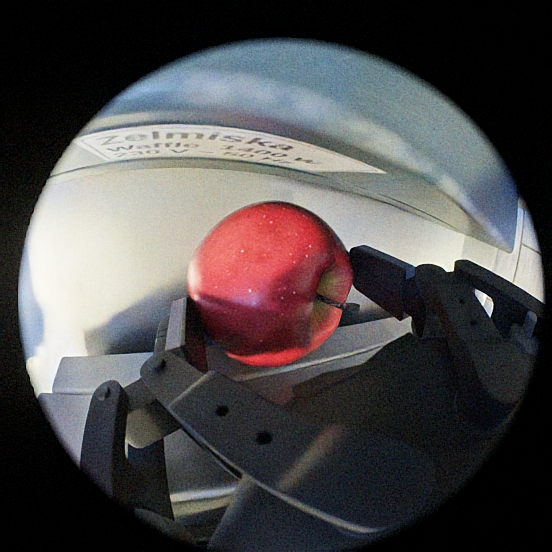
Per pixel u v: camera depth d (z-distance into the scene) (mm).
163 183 103
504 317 53
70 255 90
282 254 77
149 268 118
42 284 83
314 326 100
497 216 77
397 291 86
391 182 64
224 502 63
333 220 158
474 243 253
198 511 60
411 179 50
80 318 105
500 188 73
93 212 89
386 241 190
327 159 52
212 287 80
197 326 97
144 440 51
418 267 77
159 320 132
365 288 109
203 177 111
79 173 54
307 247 80
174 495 52
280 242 78
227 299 79
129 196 97
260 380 116
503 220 87
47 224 74
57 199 72
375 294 102
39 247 75
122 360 107
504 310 52
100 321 113
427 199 73
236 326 81
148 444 52
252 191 127
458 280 73
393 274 85
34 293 80
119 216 98
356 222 168
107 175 85
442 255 248
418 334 75
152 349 136
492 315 58
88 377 87
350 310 89
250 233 80
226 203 123
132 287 117
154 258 117
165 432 56
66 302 97
